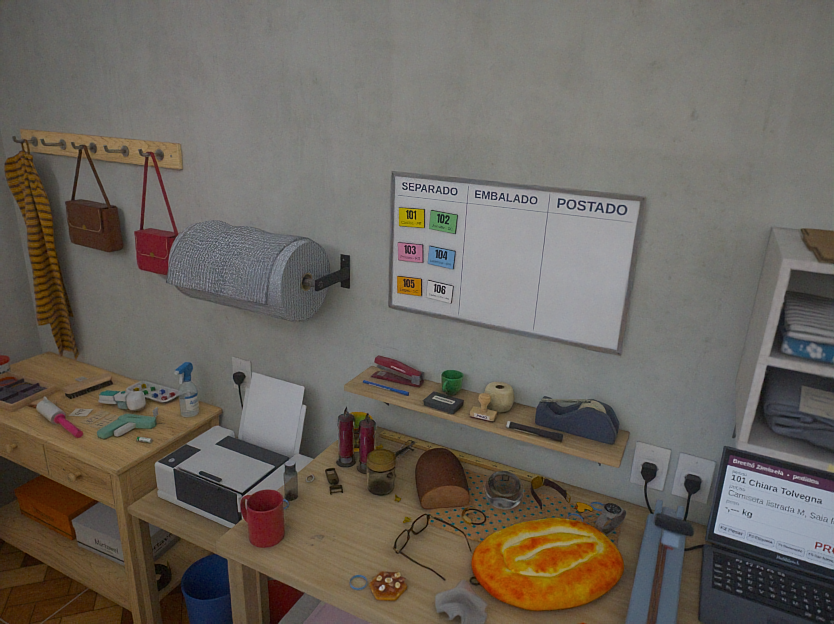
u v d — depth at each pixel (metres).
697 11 1.181
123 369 2.358
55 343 2.520
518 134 1.406
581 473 1.583
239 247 1.610
